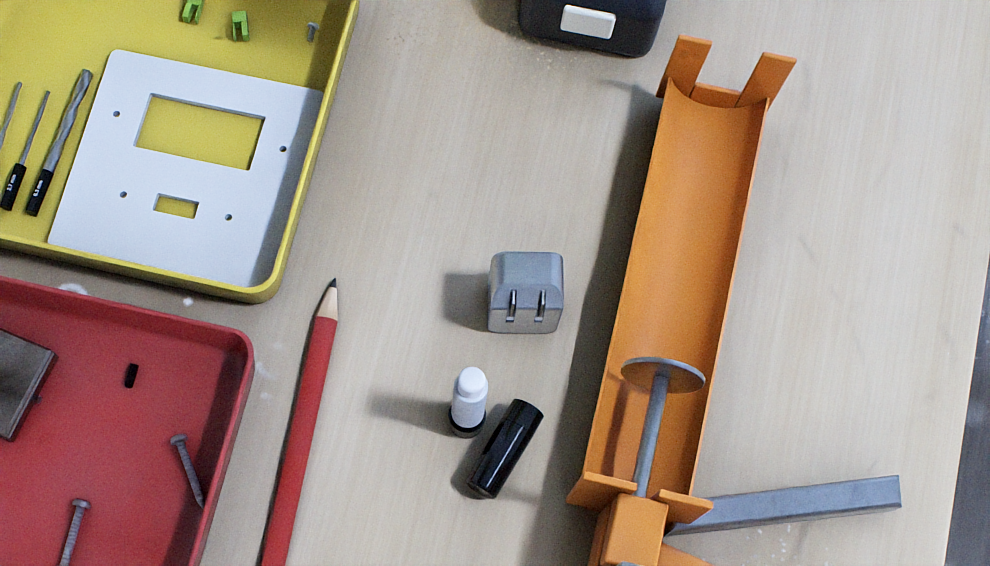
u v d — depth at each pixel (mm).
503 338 559
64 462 551
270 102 585
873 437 539
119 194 577
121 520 543
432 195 577
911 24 587
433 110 588
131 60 594
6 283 549
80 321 565
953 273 556
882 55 584
